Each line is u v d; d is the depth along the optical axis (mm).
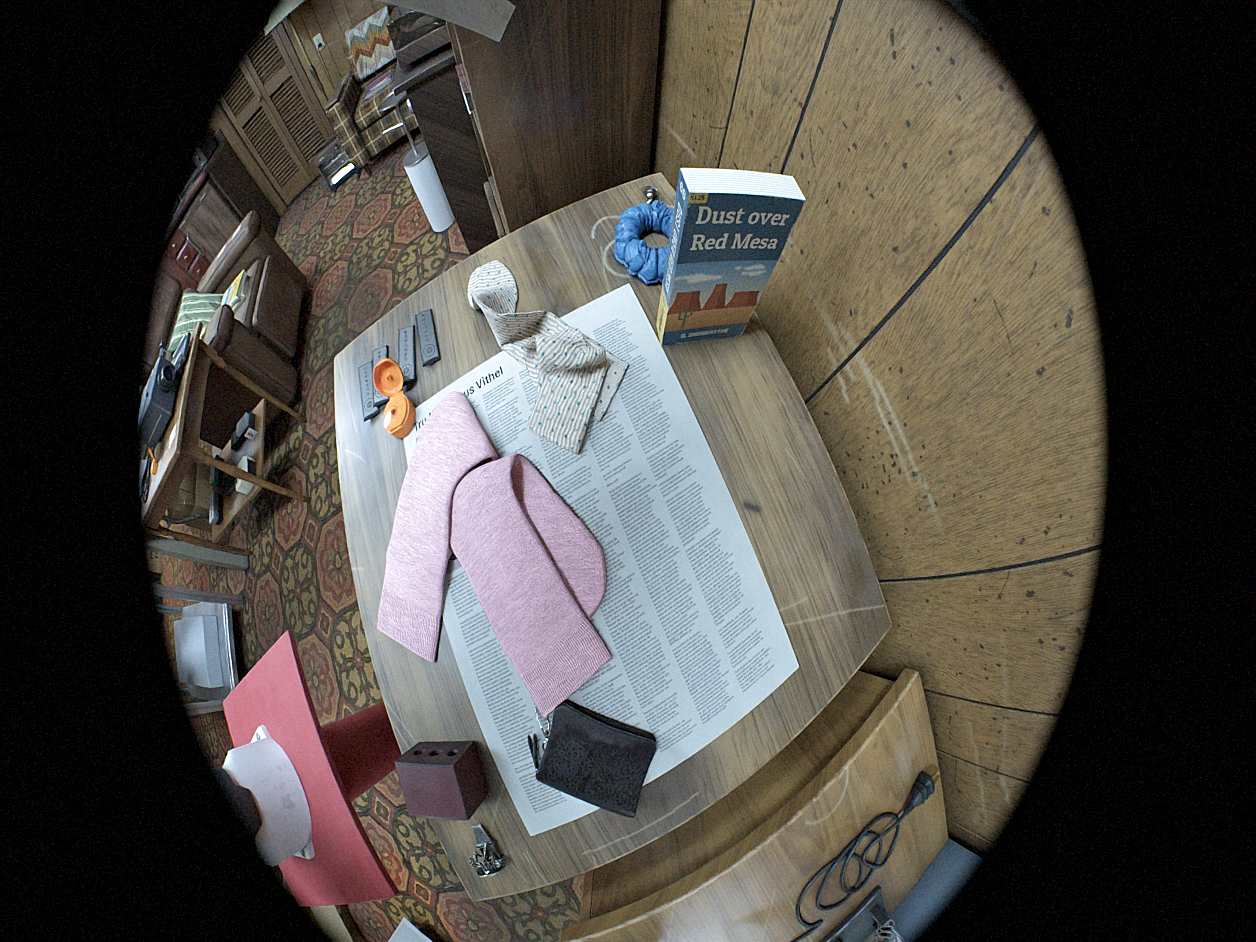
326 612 914
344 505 309
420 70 531
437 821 223
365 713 430
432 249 1366
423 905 606
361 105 1231
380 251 1384
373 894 174
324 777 216
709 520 318
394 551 289
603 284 388
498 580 289
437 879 661
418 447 323
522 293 384
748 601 297
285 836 139
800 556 308
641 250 366
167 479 353
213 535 678
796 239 305
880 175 180
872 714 268
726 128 324
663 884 237
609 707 270
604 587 295
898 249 194
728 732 263
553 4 235
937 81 96
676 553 309
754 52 227
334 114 1100
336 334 1247
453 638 281
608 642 286
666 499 322
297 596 914
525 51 269
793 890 194
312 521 1005
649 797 245
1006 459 140
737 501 323
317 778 213
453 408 323
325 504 1028
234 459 776
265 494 1017
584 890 267
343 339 1237
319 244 1451
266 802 138
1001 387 134
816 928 167
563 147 405
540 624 277
